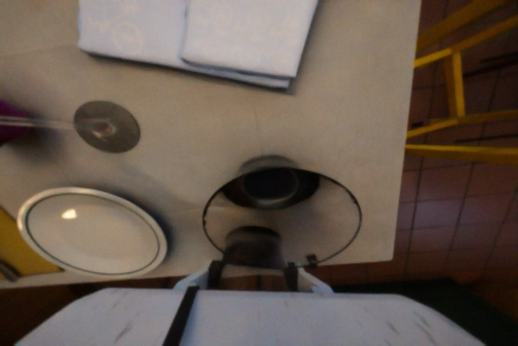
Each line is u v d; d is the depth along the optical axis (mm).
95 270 226
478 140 776
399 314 78
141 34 127
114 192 195
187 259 232
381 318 76
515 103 787
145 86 151
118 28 127
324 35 133
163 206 200
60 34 138
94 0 120
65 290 1225
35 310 1064
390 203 189
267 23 120
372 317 76
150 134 168
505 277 1209
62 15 134
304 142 166
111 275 225
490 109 800
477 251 1129
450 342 64
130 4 121
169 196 194
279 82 138
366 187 182
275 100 152
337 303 84
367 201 189
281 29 120
